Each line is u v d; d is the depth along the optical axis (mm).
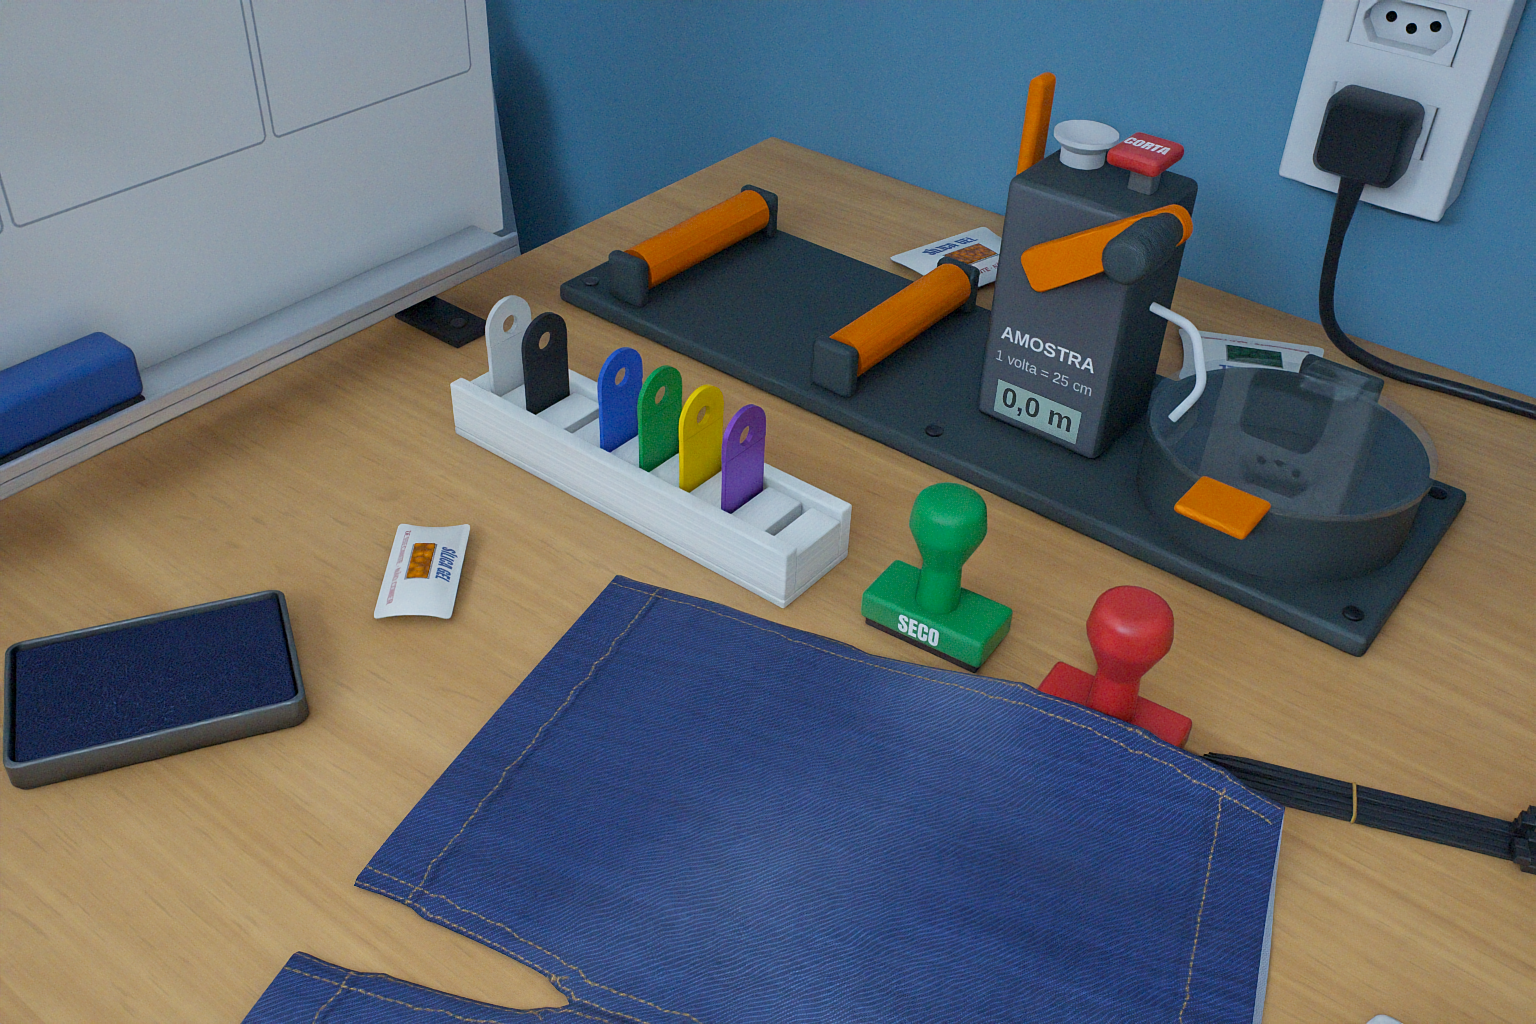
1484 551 589
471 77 665
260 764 472
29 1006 398
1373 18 633
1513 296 675
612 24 948
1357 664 531
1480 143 653
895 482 612
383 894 431
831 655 520
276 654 499
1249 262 748
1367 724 507
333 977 406
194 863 439
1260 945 427
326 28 592
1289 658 533
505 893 431
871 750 483
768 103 898
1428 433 659
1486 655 538
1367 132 626
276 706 477
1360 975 423
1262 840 450
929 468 621
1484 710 515
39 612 527
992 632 515
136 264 565
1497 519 607
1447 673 529
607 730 486
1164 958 422
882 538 581
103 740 464
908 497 604
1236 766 483
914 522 501
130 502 581
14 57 497
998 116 801
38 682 483
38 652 495
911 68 822
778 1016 401
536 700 496
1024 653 529
